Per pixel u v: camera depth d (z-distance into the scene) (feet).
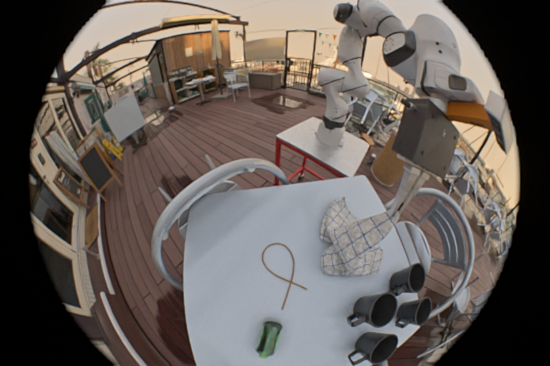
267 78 12.260
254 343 0.534
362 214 1.312
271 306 0.773
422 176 0.440
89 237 1.789
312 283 0.897
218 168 1.021
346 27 0.905
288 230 1.221
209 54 11.501
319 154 2.084
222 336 0.548
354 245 0.733
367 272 0.728
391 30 0.390
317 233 1.197
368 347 0.293
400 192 0.534
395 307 0.444
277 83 13.002
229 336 0.558
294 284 0.898
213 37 6.973
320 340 0.533
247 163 1.175
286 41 9.474
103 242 2.152
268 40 10.319
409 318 0.340
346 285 0.852
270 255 1.066
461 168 3.042
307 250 1.093
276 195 1.478
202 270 0.928
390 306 0.492
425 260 1.090
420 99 0.295
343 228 0.910
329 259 0.917
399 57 0.346
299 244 1.132
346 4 0.504
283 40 9.615
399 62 0.375
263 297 0.824
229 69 13.843
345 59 1.235
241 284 0.887
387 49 0.393
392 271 0.848
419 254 1.233
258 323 0.667
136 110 4.945
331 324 0.628
